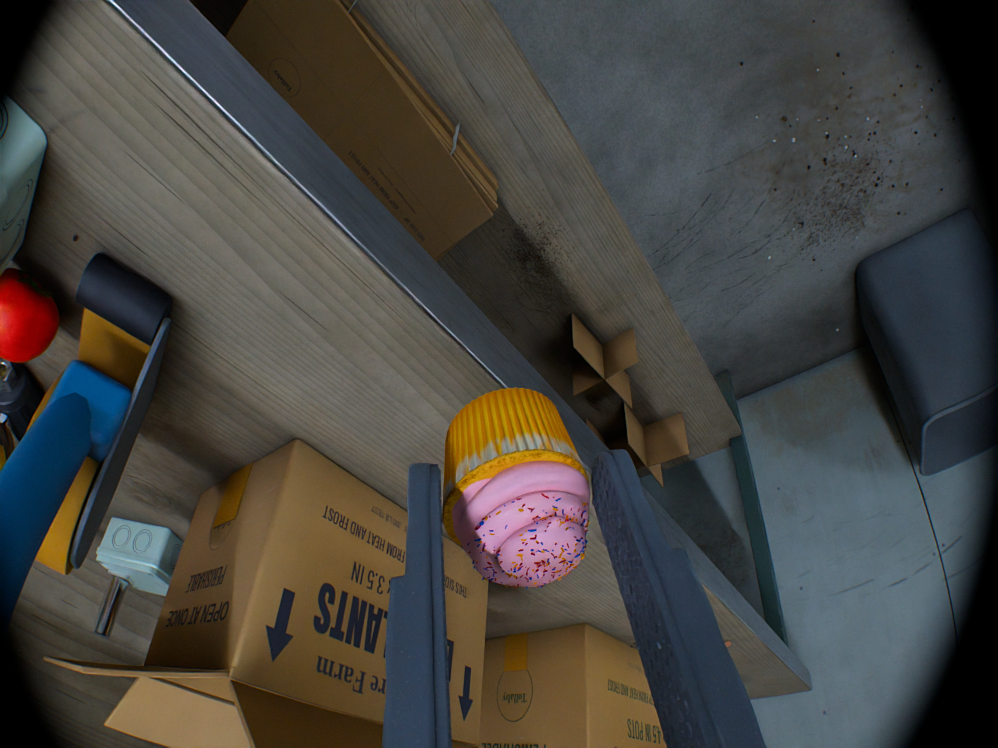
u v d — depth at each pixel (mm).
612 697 702
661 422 1435
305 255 265
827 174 1076
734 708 110
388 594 437
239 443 425
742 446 1438
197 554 439
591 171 911
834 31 858
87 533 275
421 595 132
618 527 162
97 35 183
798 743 1117
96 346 296
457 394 342
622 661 756
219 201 244
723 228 1221
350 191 265
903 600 1085
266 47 713
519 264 1082
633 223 1241
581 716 649
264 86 235
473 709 482
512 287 1131
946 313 1004
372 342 312
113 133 218
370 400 358
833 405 1441
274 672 329
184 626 388
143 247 270
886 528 1191
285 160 233
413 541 145
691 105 1015
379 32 769
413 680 115
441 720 109
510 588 629
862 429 1347
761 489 1498
